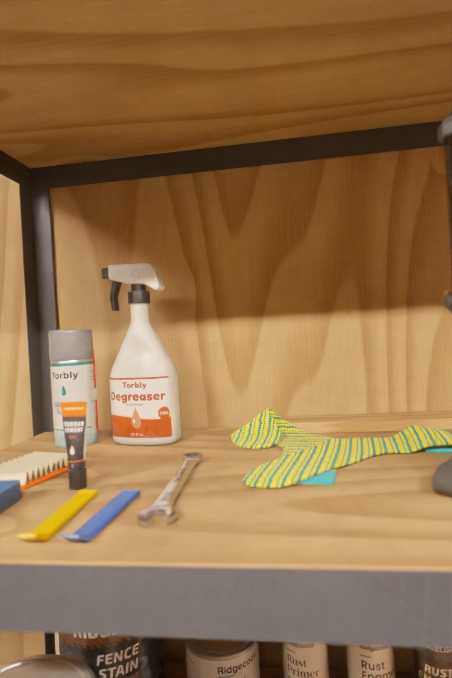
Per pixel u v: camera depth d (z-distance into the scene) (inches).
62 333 26.20
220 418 30.27
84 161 30.85
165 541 13.59
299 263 29.45
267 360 29.80
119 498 16.87
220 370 30.24
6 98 22.45
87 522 14.81
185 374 30.58
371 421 26.06
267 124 26.88
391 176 28.61
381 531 13.44
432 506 15.05
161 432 25.45
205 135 27.89
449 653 23.16
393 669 24.12
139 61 20.06
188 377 30.55
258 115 25.70
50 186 31.42
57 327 31.86
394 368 28.67
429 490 16.49
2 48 18.66
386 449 21.54
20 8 16.50
